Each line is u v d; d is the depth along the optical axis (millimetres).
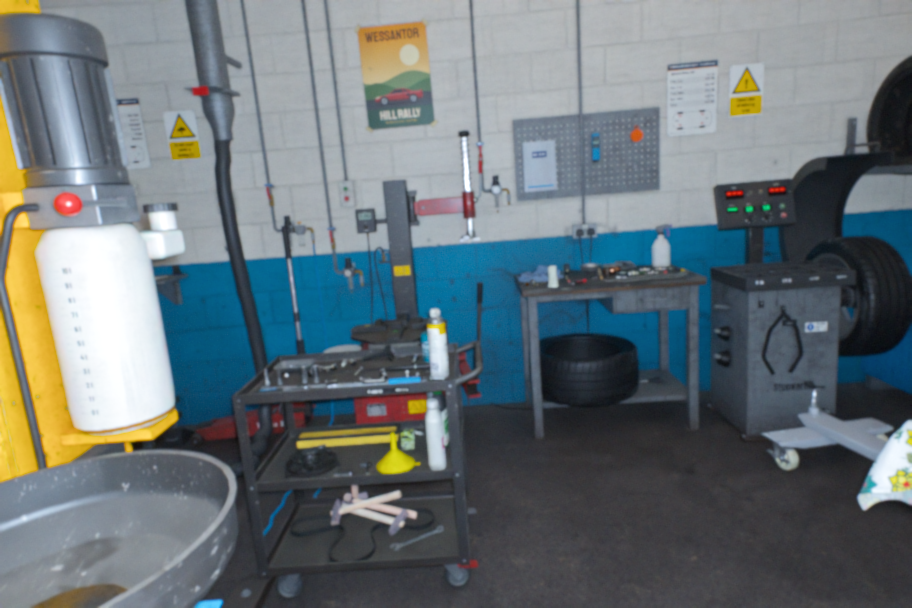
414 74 3587
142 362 1137
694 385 3317
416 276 3834
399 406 3132
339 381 2184
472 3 3451
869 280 2944
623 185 3675
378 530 2375
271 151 3699
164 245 1179
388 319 3894
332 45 3568
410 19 3530
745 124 3612
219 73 3157
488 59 3565
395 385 2000
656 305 3230
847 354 3157
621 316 3859
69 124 1039
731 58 3540
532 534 2494
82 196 1059
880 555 2230
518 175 3675
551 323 3877
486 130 3646
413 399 3123
